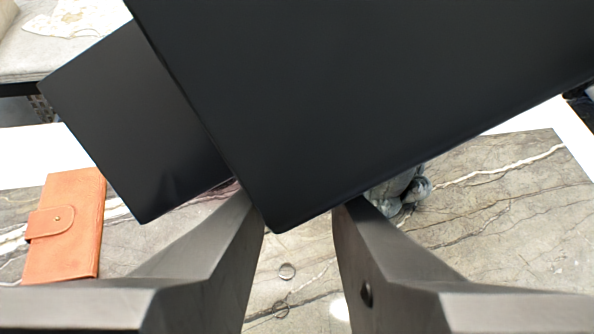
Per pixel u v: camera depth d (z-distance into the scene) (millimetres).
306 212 94
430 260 79
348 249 100
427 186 558
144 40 176
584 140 692
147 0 81
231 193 613
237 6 80
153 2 81
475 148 676
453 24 80
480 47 82
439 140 88
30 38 1001
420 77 84
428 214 593
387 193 564
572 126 713
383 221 94
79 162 650
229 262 85
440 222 584
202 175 195
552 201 609
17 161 650
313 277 529
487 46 82
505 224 583
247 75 85
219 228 89
